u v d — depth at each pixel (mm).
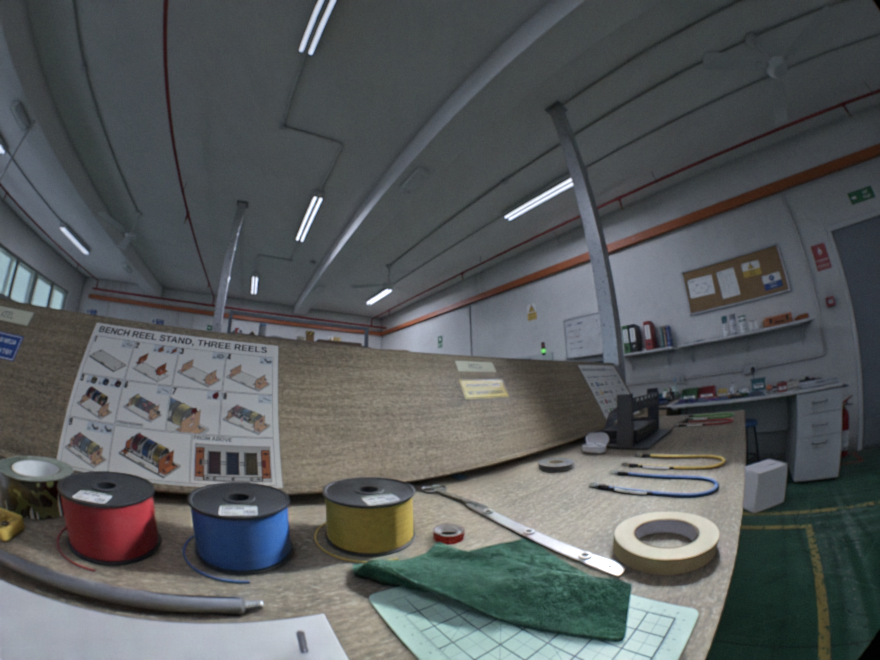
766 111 1237
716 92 1352
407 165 2493
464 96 1828
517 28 1366
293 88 1781
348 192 3250
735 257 2084
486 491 528
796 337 1483
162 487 305
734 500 250
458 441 677
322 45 1474
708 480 346
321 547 291
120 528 153
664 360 2741
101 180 2088
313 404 562
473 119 1952
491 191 3230
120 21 684
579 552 257
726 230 2171
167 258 4410
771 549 581
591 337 3598
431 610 188
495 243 4539
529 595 182
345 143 2487
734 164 1997
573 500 428
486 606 178
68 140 1324
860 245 811
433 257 5064
